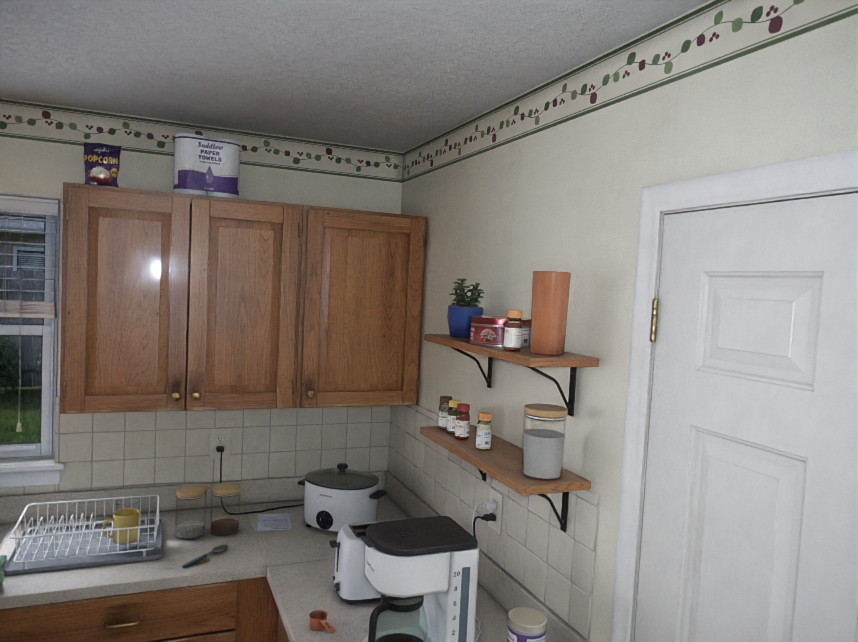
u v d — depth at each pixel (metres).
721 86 1.255
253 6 1.422
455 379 2.333
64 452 2.451
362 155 2.814
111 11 1.488
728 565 1.215
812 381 1.074
